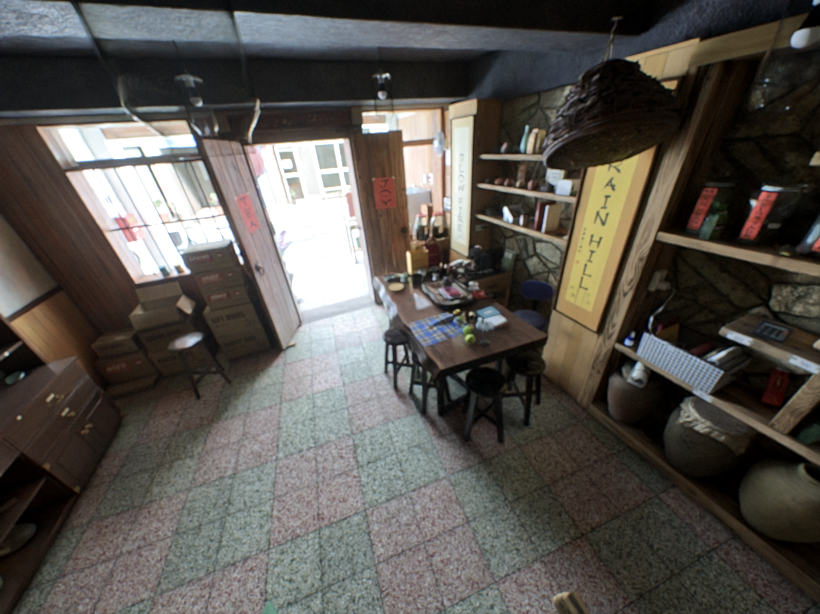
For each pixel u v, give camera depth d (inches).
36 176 94.11
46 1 32.48
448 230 160.50
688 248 67.40
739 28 50.73
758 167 54.33
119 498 79.72
